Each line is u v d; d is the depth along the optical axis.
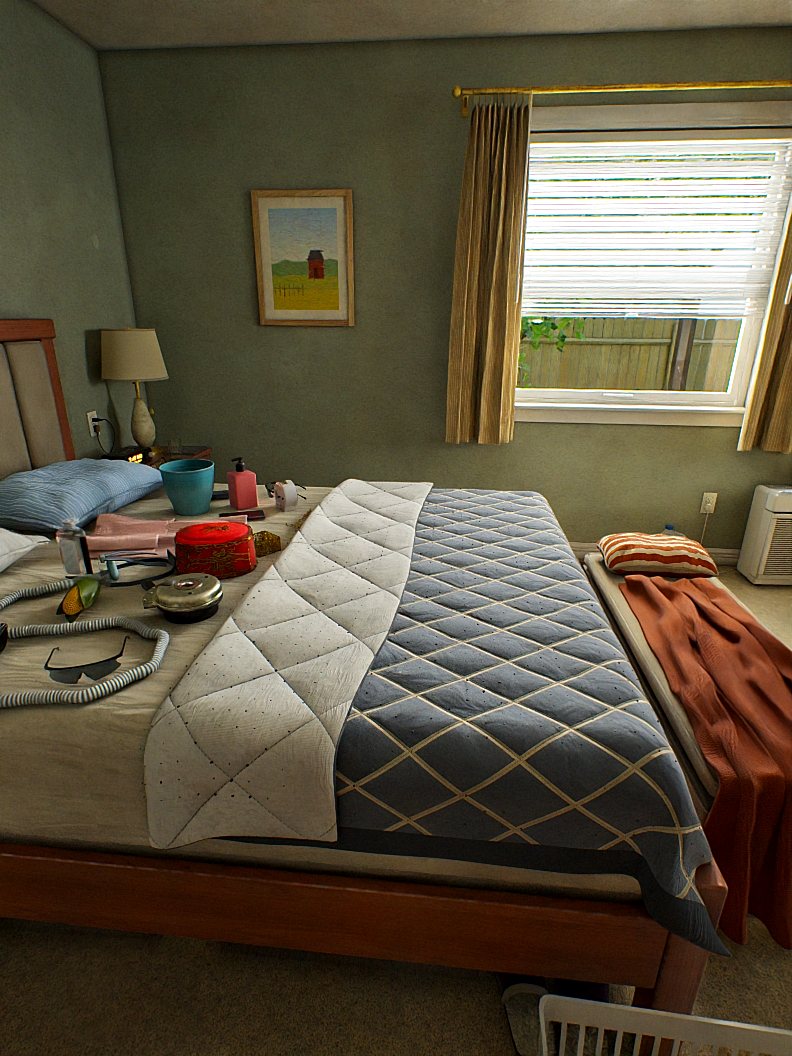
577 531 3.213
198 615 1.287
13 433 2.080
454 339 2.781
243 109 2.659
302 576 1.441
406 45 2.513
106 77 2.669
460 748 0.907
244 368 3.079
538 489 3.151
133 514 1.970
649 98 2.493
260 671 1.058
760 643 1.457
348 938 1.009
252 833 0.944
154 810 0.930
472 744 0.910
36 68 2.273
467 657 1.130
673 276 2.759
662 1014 0.900
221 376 3.106
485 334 2.786
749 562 2.960
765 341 2.645
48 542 1.725
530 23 2.360
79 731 0.966
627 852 0.908
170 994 1.143
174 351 3.084
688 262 2.732
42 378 2.211
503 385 2.844
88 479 1.907
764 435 2.844
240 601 1.266
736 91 2.455
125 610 1.329
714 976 1.182
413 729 0.936
